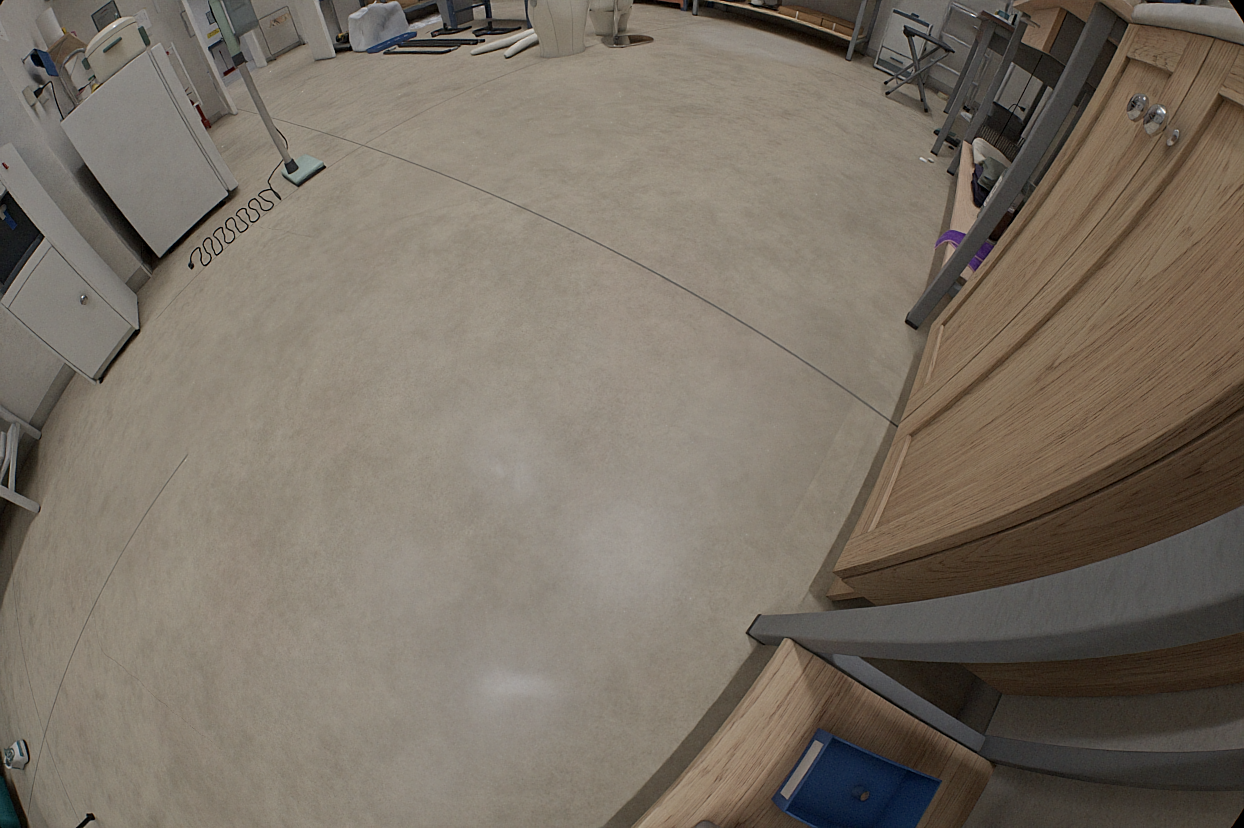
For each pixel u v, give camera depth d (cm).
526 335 81.5
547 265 90.6
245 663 50.1
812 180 110.9
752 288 87.7
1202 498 7.9
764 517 65.2
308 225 104.9
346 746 46.1
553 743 49.3
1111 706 19.5
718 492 67.2
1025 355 30.8
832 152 122.0
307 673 51.2
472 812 43.0
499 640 56.5
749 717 36.9
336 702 49.5
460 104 140.7
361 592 58.6
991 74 162.8
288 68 271.9
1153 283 12.7
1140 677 15.3
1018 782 25.3
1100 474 14.5
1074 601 10.2
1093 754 15.1
